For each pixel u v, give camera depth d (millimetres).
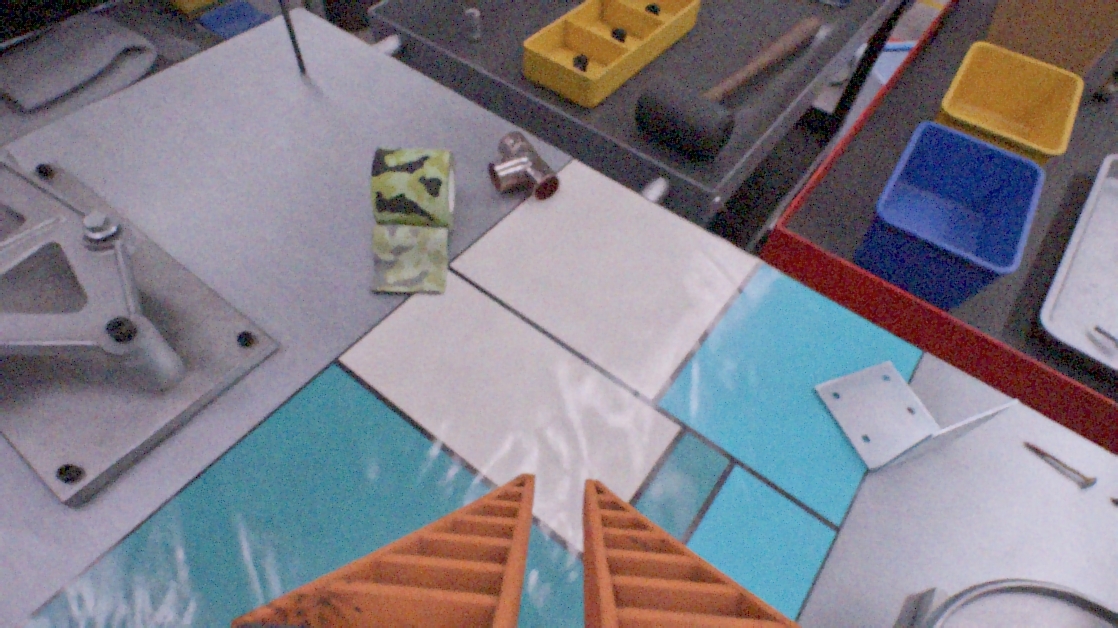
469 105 530
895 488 351
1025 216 518
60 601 290
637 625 91
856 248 561
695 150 614
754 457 355
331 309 398
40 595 292
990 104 706
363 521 321
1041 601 273
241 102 513
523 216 456
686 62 742
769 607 98
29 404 337
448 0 772
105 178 453
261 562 306
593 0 739
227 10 1821
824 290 537
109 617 288
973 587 268
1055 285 533
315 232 435
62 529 310
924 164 609
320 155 482
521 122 641
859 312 529
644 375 383
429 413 359
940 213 610
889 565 325
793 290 431
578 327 401
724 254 447
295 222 439
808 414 374
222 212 441
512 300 410
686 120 604
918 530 337
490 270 424
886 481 353
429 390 367
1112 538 342
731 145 656
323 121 506
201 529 313
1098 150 692
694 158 639
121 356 314
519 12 784
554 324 401
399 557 105
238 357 362
